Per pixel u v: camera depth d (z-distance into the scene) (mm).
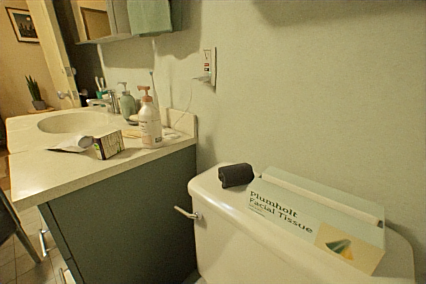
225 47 533
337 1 339
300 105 437
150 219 699
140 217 661
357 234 285
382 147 356
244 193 464
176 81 735
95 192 517
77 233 513
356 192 409
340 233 294
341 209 329
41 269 1067
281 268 358
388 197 372
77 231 512
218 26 528
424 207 339
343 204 325
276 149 515
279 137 498
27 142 675
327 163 433
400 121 328
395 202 367
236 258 457
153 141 613
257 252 393
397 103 324
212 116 652
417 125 315
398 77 314
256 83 499
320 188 390
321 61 383
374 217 300
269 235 353
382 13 305
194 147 762
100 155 547
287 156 499
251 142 568
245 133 574
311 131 437
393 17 298
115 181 551
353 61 348
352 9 328
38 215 1444
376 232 289
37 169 505
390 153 350
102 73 1275
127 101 916
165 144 663
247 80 515
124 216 610
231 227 431
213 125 662
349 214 322
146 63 849
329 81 383
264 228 367
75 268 540
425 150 317
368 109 353
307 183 406
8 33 2436
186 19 604
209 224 496
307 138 448
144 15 605
